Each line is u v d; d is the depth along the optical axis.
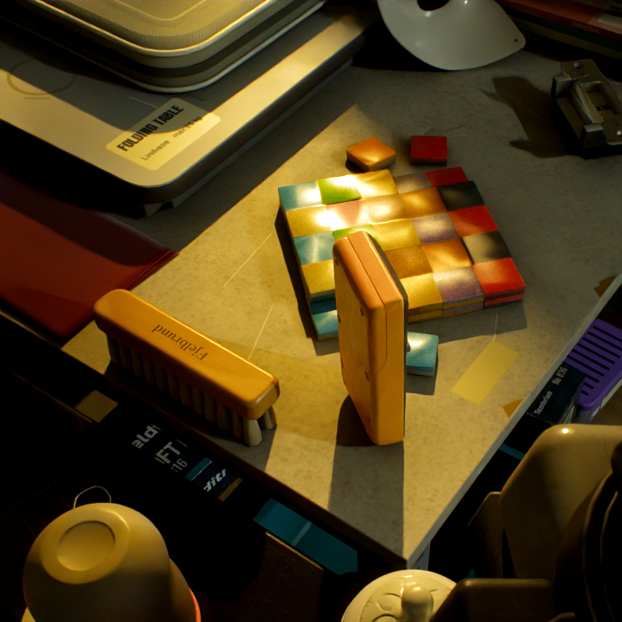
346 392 0.665
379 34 0.919
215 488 1.108
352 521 0.596
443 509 0.602
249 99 0.824
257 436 0.628
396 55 0.946
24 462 0.642
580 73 0.863
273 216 0.788
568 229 0.777
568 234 0.773
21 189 0.802
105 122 0.801
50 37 0.867
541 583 0.185
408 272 0.718
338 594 0.578
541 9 0.922
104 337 0.699
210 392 0.611
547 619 0.181
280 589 0.580
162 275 0.742
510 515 0.209
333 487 0.613
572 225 0.780
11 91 0.827
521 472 0.205
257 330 0.704
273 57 0.867
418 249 0.735
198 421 0.648
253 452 0.631
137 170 0.760
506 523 0.211
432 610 0.417
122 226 0.774
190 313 0.715
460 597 0.180
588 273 0.743
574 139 0.856
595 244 0.765
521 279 0.712
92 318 0.709
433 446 0.634
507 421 0.648
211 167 0.781
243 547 0.599
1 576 0.588
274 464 0.625
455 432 0.642
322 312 0.702
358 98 0.898
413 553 0.583
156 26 0.811
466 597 0.179
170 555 0.596
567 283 0.736
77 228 0.771
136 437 1.092
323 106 0.890
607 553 0.165
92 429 0.660
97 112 0.809
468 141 0.855
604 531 0.167
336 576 0.587
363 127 0.869
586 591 0.160
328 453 0.630
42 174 0.821
